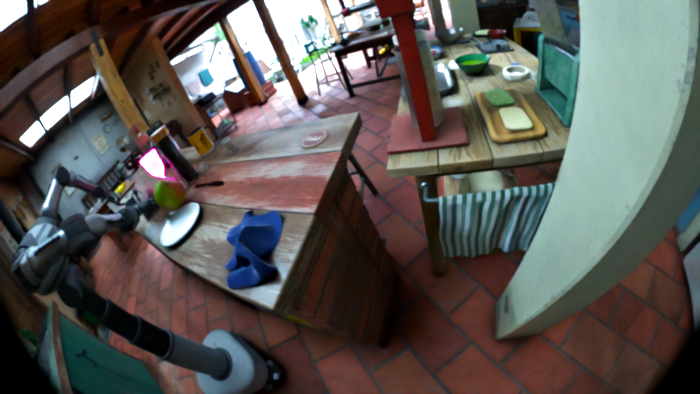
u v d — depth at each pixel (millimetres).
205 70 6232
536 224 548
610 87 147
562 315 336
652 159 87
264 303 288
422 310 896
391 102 2851
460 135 545
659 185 82
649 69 79
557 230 304
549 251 328
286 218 439
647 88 87
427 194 632
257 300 294
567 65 391
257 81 4847
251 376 581
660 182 80
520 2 2274
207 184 672
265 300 292
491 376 502
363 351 799
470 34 1359
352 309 576
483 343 648
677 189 70
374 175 1850
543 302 304
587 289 221
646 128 95
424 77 473
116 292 1334
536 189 487
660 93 70
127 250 1978
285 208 467
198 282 1377
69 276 226
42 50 506
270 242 386
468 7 1354
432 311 874
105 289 1375
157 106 3487
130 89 3475
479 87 734
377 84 3547
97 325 871
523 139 456
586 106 206
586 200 214
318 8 11648
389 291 920
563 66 412
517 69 728
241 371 595
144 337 367
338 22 11418
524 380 411
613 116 149
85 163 2718
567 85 412
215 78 6686
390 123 2437
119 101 1245
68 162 2284
